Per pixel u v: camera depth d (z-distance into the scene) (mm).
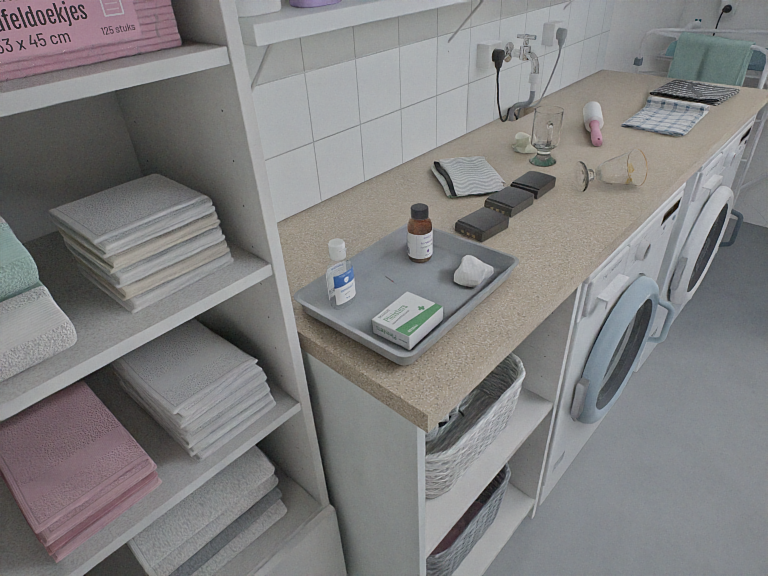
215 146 684
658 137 1516
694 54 2046
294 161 1159
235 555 953
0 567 675
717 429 1775
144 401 843
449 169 1313
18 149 761
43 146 783
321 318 869
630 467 1670
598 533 1498
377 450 863
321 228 1156
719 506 1548
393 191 1297
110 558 984
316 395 933
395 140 1384
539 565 1432
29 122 759
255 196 671
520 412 1241
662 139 1501
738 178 2844
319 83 1133
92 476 711
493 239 1082
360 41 1175
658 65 2701
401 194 1281
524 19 1627
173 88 691
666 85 1904
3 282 542
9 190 771
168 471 783
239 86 589
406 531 932
